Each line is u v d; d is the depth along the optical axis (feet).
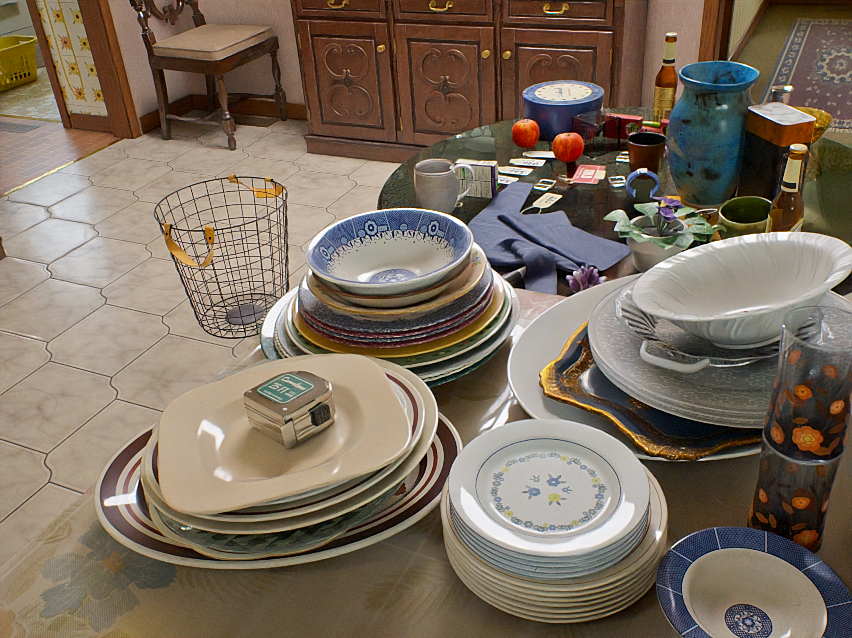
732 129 4.992
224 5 14.425
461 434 3.339
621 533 2.429
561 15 10.672
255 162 13.220
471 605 2.631
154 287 9.896
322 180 12.395
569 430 2.841
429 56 11.697
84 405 7.973
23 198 12.567
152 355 8.639
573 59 10.825
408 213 3.933
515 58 11.202
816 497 2.925
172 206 11.935
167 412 2.949
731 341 3.152
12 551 6.421
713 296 3.529
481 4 11.046
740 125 4.997
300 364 3.153
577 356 3.487
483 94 11.625
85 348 8.842
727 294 3.524
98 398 8.055
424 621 2.591
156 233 11.189
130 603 2.730
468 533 2.525
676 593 2.456
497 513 2.580
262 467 2.687
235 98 15.257
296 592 2.721
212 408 2.973
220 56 13.032
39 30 14.469
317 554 2.679
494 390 3.571
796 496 2.935
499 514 2.576
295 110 14.814
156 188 12.560
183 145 14.133
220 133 14.540
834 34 17.173
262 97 14.815
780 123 4.640
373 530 2.767
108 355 8.695
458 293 3.466
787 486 2.978
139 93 14.559
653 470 3.092
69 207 12.153
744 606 2.526
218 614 2.668
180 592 2.754
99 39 13.787
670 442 2.971
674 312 3.418
